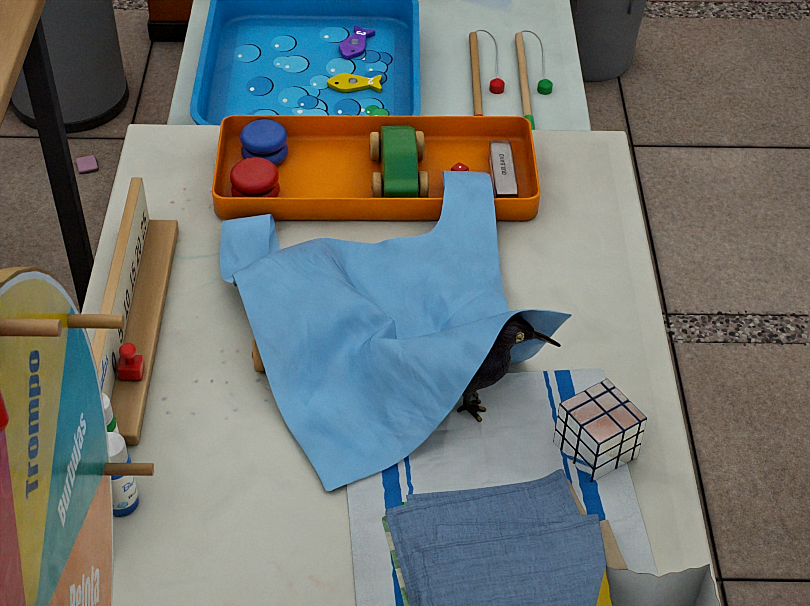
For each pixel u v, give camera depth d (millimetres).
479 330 1145
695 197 2584
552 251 1373
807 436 2149
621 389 1236
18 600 610
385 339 1179
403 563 1084
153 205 1414
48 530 662
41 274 642
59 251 2437
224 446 1177
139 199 1318
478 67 1869
